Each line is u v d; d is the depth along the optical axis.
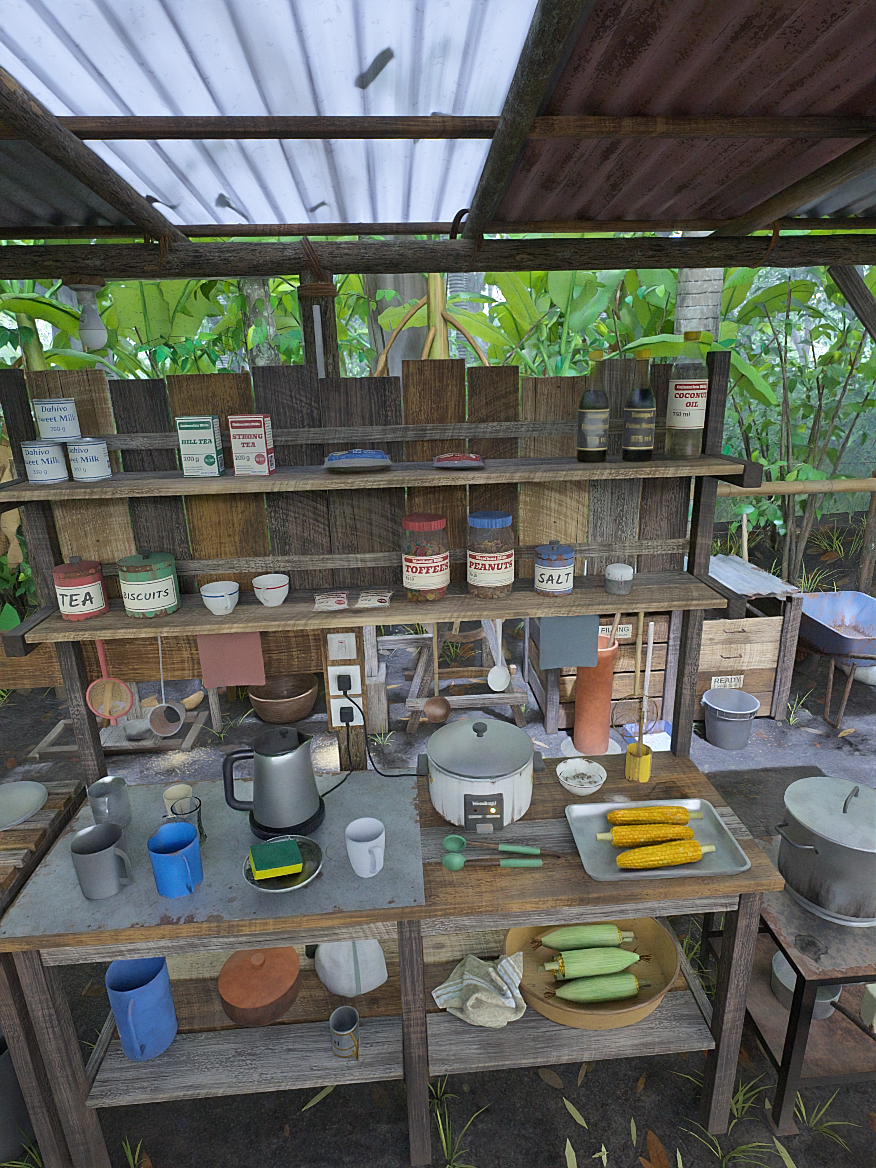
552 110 1.110
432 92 1.052
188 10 0.820
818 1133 1.653
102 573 1.485
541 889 1.381
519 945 1.824
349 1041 1.546
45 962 1.345
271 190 1.424
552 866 1.444
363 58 0.923
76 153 1.037
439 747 1.577
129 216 1.306
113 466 1.515
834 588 4.759
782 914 1.680
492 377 1.519
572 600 1.504
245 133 1.088
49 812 1.620
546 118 1.105
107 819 1.572
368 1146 1.650
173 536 1.575
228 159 1.285
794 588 3.338
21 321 4.069
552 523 1.636
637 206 1.633
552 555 1.494
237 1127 1.699
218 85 0.989
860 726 3.474
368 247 1.492
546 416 1.555
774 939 1.640
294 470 1.474
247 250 1.474
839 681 3.964
